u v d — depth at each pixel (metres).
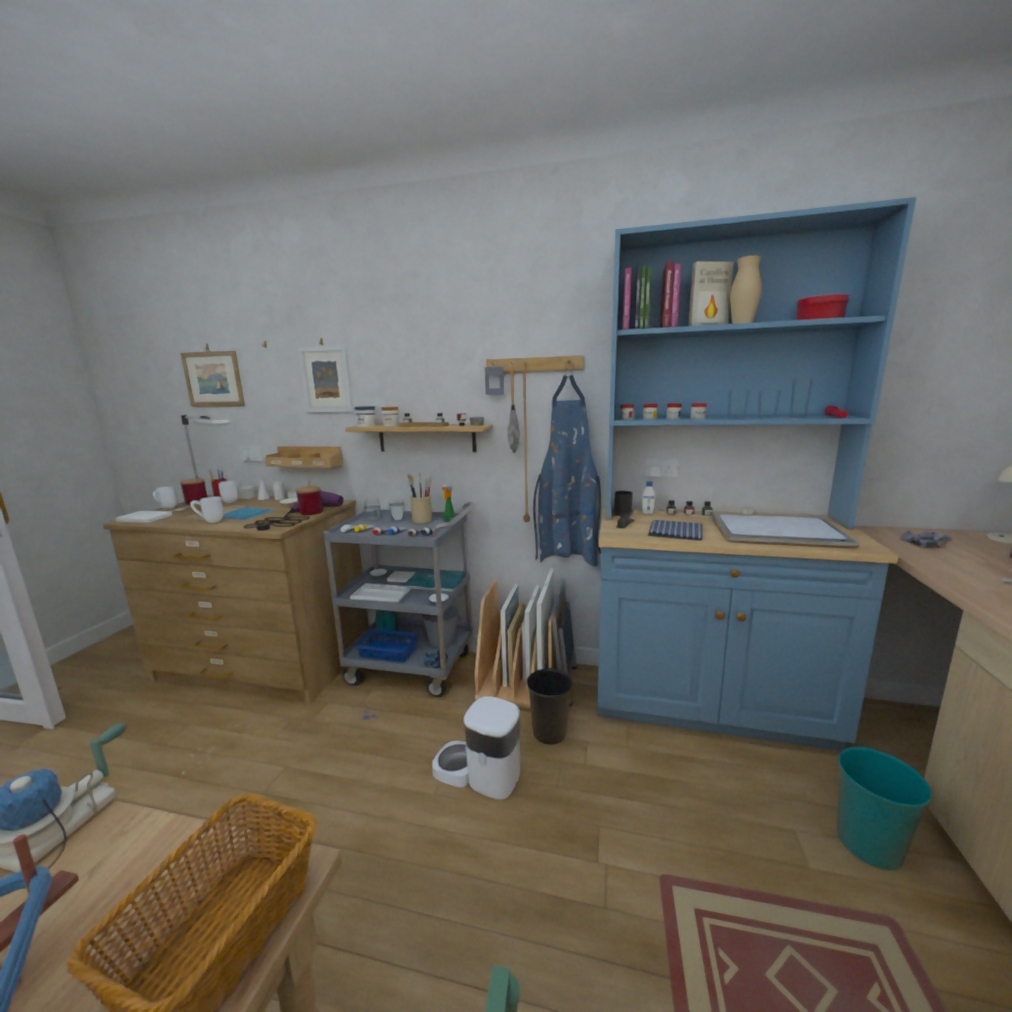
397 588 2.283
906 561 1.618
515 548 2.399
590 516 2.191
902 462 1.908
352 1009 1.142
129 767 1.886
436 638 2.358
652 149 1.834
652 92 1.623
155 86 1.535
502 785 1.659
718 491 2.099
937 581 1.461
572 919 1.312
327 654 2.335
